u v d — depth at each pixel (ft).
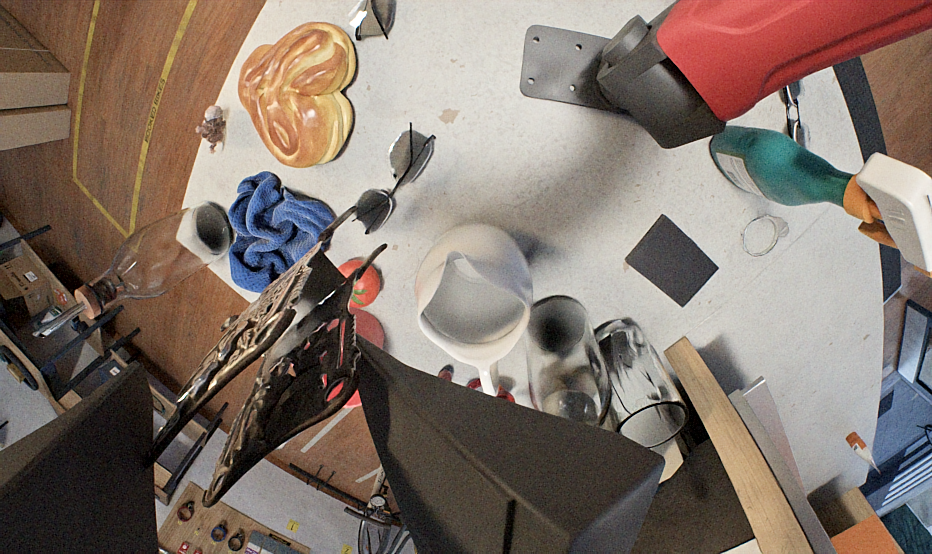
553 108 0.914
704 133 0.486
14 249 4.405
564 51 0.791
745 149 0.712
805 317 1.185
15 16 2.084
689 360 1.199
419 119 0.966
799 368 1.354
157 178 3.969
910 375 4.154
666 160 0.949
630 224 1.079
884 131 2.459
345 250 1.228
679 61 0.401
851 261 0.998
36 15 2.176
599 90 0.832
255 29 0.800
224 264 1.311
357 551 7.685
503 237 0.871
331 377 0.231
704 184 0.968
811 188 0.545
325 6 0.772
